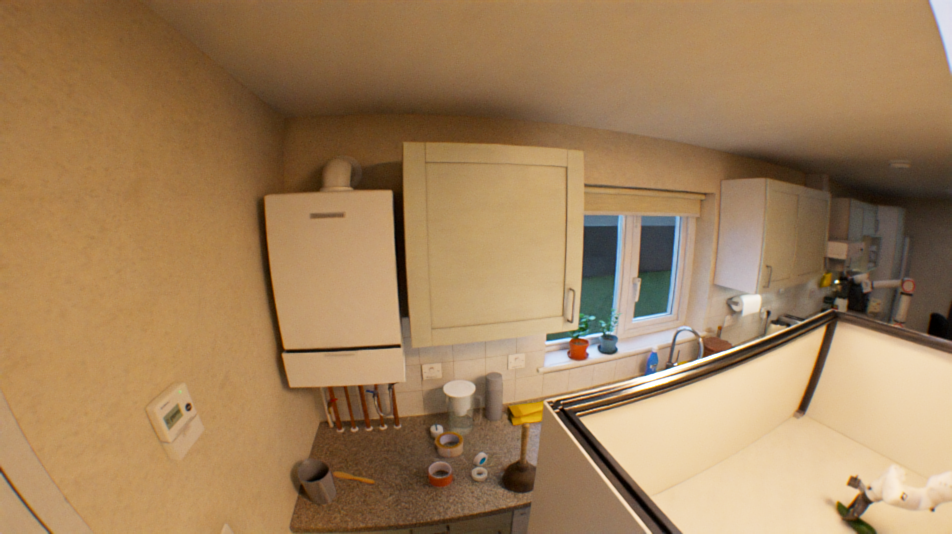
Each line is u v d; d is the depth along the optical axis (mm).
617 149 1396
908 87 351
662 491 847
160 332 410
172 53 386
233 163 703
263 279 895
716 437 860
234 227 721
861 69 387
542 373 1484
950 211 1462
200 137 539
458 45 635
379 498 855
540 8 481
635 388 658
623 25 509
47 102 168
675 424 773
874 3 199
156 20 315
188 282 513
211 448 475
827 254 1601
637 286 1694
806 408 1021
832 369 937
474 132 1233
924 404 486
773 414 970
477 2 467
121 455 249
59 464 148
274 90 783
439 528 840
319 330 928
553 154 983
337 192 881
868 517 396
